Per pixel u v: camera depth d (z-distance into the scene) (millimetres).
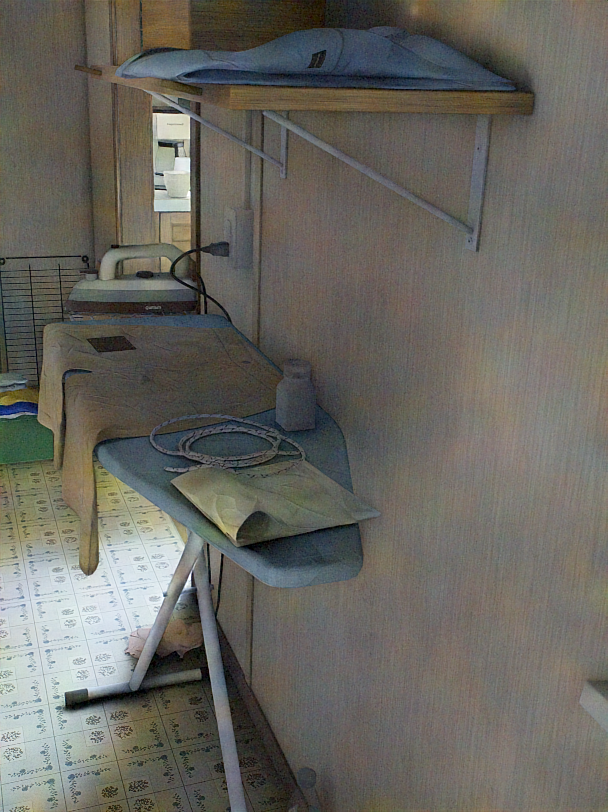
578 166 897
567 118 907
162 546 2884
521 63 971
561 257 933
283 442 1349
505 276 1029
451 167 1120
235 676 2259
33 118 3694
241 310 1988
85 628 2463
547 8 923
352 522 1113
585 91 879
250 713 2157
